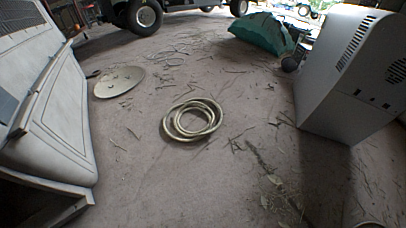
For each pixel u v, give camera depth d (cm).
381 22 12.6
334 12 29.1
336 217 22.8
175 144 41.1
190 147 40.5
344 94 27.2
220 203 29.3
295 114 50.4
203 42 105.4
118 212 25.5
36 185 12.4
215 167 36.1
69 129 27.5
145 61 82.0
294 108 52.8
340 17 25.7
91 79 69.5
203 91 59.4
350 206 23.8
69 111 31.5
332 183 29.8
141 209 27.0
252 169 35.4
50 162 15.4
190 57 84.2
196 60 80.5
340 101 29.1
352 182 28.6
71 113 32.4
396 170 26.9
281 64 75.5
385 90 19.5
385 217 17.8
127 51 98.2
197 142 41.8
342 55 24.9
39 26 23.7
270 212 26.9
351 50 21.3
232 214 27.3
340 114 31.7
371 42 16.1
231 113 50.5
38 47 21.4
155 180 32.8
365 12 16.4
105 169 33.3
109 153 37.2
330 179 30.8
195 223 25.7
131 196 29.0
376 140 38.4
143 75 67.5
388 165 29.3
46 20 29.2
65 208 19.8
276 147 40.2
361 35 17.7
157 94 57.7
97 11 268.4
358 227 19.0
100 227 21.9
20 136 9.6
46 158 14.7
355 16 19.4
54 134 19.3
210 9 252.6
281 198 28.9
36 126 14.5
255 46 103.3
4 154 7.5
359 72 21.5
